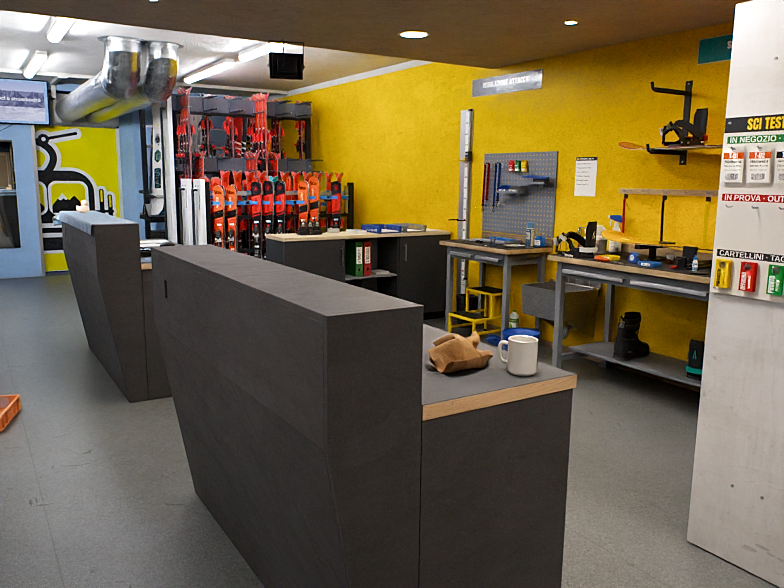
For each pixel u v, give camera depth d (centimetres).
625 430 383.8
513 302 603.2
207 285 215.1
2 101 869.5
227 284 198.2
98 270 399.6
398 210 750.9
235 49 653.9
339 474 151.5
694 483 261.5
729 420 247.1
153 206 879.7
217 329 209.9
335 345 146.0
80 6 393.4
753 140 229.7
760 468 238.6
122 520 278.3
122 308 410.0
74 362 510.5
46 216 956.5
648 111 469.9
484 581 181.2
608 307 504.0
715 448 252.7
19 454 342.5
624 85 485.0
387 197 768.2
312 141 919.1
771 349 231.9
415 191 719.7
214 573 242.0
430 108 685.0
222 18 419.9
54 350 544.5
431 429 163.7
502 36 464.7
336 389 147.8
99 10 402.6
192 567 245.5
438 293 673.0
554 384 183.6
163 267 262.1
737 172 233.4
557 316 477.0
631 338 454.7
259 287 179.7
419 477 163.9
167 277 258.0
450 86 654.6
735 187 236.4
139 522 276.9
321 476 156.4
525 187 573.3
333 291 174.7
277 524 199.4
